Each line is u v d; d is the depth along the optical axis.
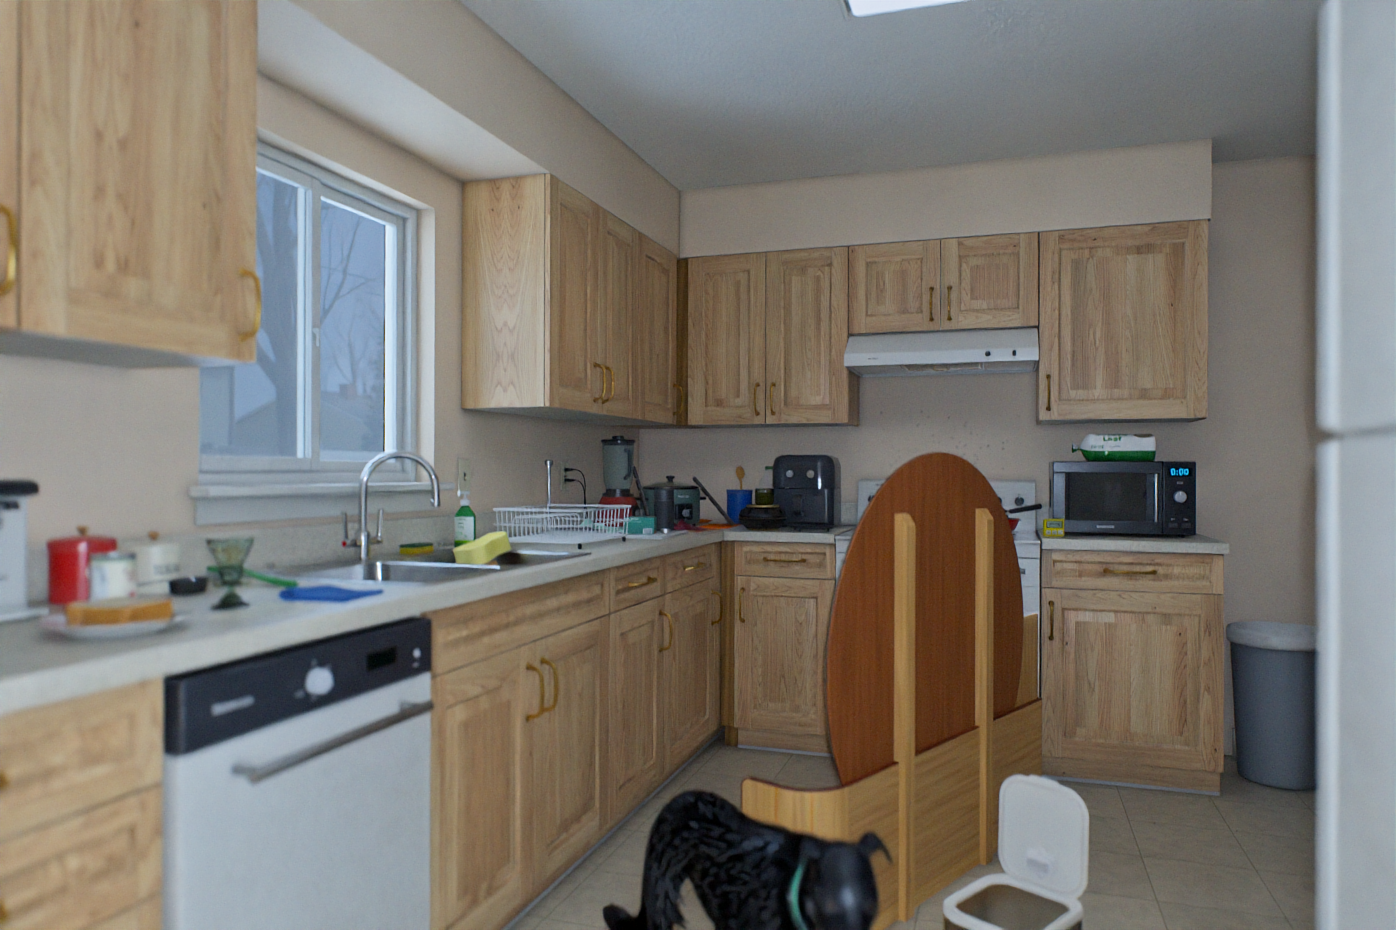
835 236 3.941
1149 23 2.607
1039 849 1.950
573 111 3.139
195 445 2.070
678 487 4.045
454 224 3.039
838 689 2.195
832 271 3.943
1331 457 0.972
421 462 2.524
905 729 2.360
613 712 2.778
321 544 2.424
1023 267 3.702
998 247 3.732
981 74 2.944
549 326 2.976
